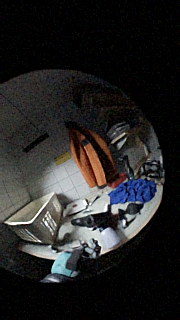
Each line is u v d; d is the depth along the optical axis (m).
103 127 0.513
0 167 0.549
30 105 0.472
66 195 0.720
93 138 0.487
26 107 0.476
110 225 0.182
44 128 0.717
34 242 0.255
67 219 0.448
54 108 0.653
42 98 0.424
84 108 0.463
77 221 0.290
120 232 0.106
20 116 0.575
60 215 0.532
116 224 0.160
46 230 0.264
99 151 0.517
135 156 0.431
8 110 0.366
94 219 0.178
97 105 0.298
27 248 0.214
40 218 0.281
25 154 0.808
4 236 0.234
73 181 0.691
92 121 0.562
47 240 0.227
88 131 0.491
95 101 0.325
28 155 0.797
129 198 0.200
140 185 0.166
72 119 0.622
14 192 0.614
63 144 0.683
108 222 0.209
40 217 0.285
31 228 0.220
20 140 0.819
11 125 0.630
